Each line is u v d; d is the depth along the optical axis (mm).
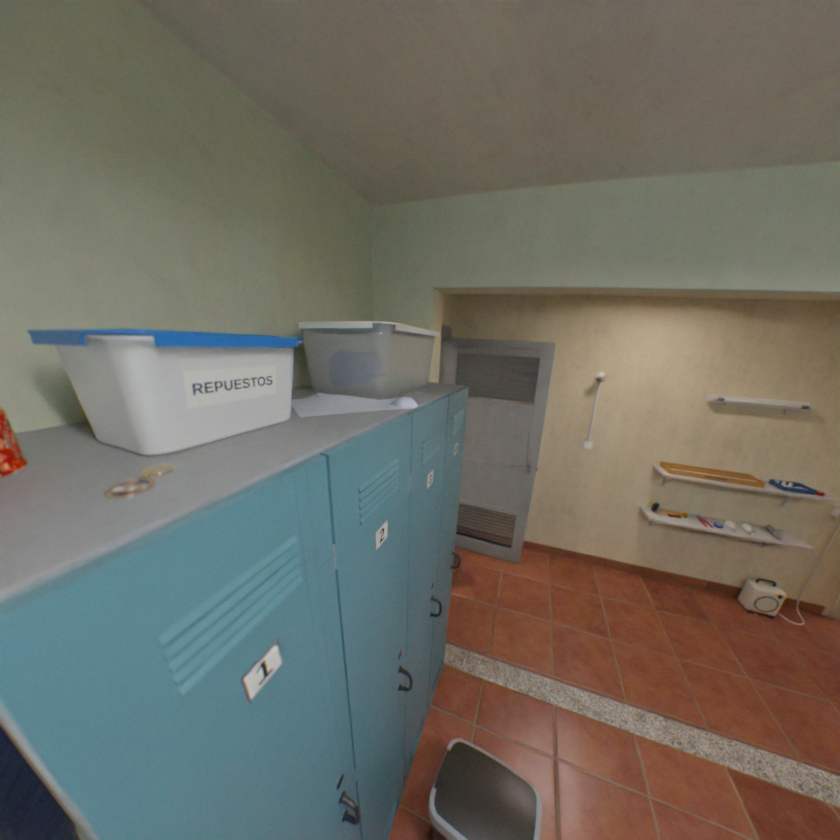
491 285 1130
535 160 847
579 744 1394
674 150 751
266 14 472
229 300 701
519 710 1541
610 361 2267
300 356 960
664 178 862
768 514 2136
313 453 394
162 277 560
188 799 251
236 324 729
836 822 1118
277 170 760
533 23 473
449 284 1184
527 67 555
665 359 2130
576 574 2595
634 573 2616
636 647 1913
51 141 396
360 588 539
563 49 514
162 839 231
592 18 458
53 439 388
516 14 461
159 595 213
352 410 650
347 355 846
